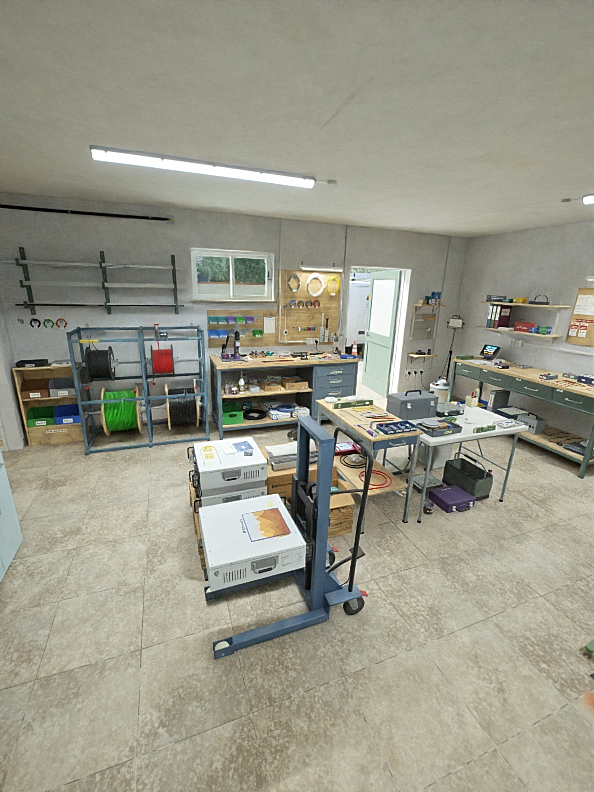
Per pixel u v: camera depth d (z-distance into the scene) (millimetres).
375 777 1277
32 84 1470
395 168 2387
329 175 2580
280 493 2599
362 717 1462
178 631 1808
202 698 1513
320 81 1406
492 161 2196
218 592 1982
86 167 2534
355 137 1920
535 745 1378
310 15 1062
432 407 2903
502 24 1069
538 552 2438
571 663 1696
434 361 5719
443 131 1810
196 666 1642
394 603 2010
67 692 1516
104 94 1542
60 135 1985
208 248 4041
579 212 3423
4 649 1684
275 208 3710
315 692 1550
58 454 3631
